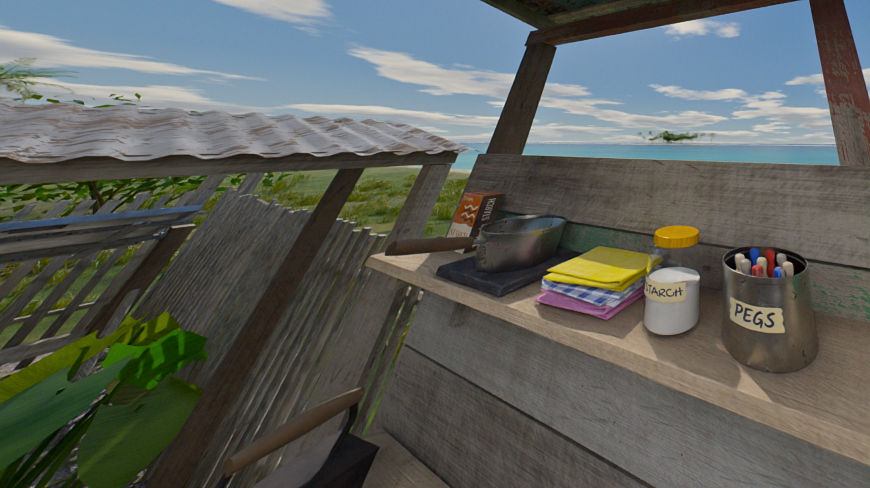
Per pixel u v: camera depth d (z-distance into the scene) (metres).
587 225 0.659
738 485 0.384
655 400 0.461
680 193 0.598
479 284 0.486
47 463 1.008
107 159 0.570
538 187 0.762
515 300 0.454
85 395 0.861
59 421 0.813
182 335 1.080
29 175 0.514
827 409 0.271
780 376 0.309
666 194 0.610
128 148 0.625
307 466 0.448
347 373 0.762
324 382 0.745
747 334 0.334
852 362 0.330
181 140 0.697
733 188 0.560
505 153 0.934
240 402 1.064
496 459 0.514
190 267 1.781
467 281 0.499
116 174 0.574
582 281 0.438
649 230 0.590
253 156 0.708
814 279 0.449
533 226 0.662
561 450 0.481
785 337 0.327
